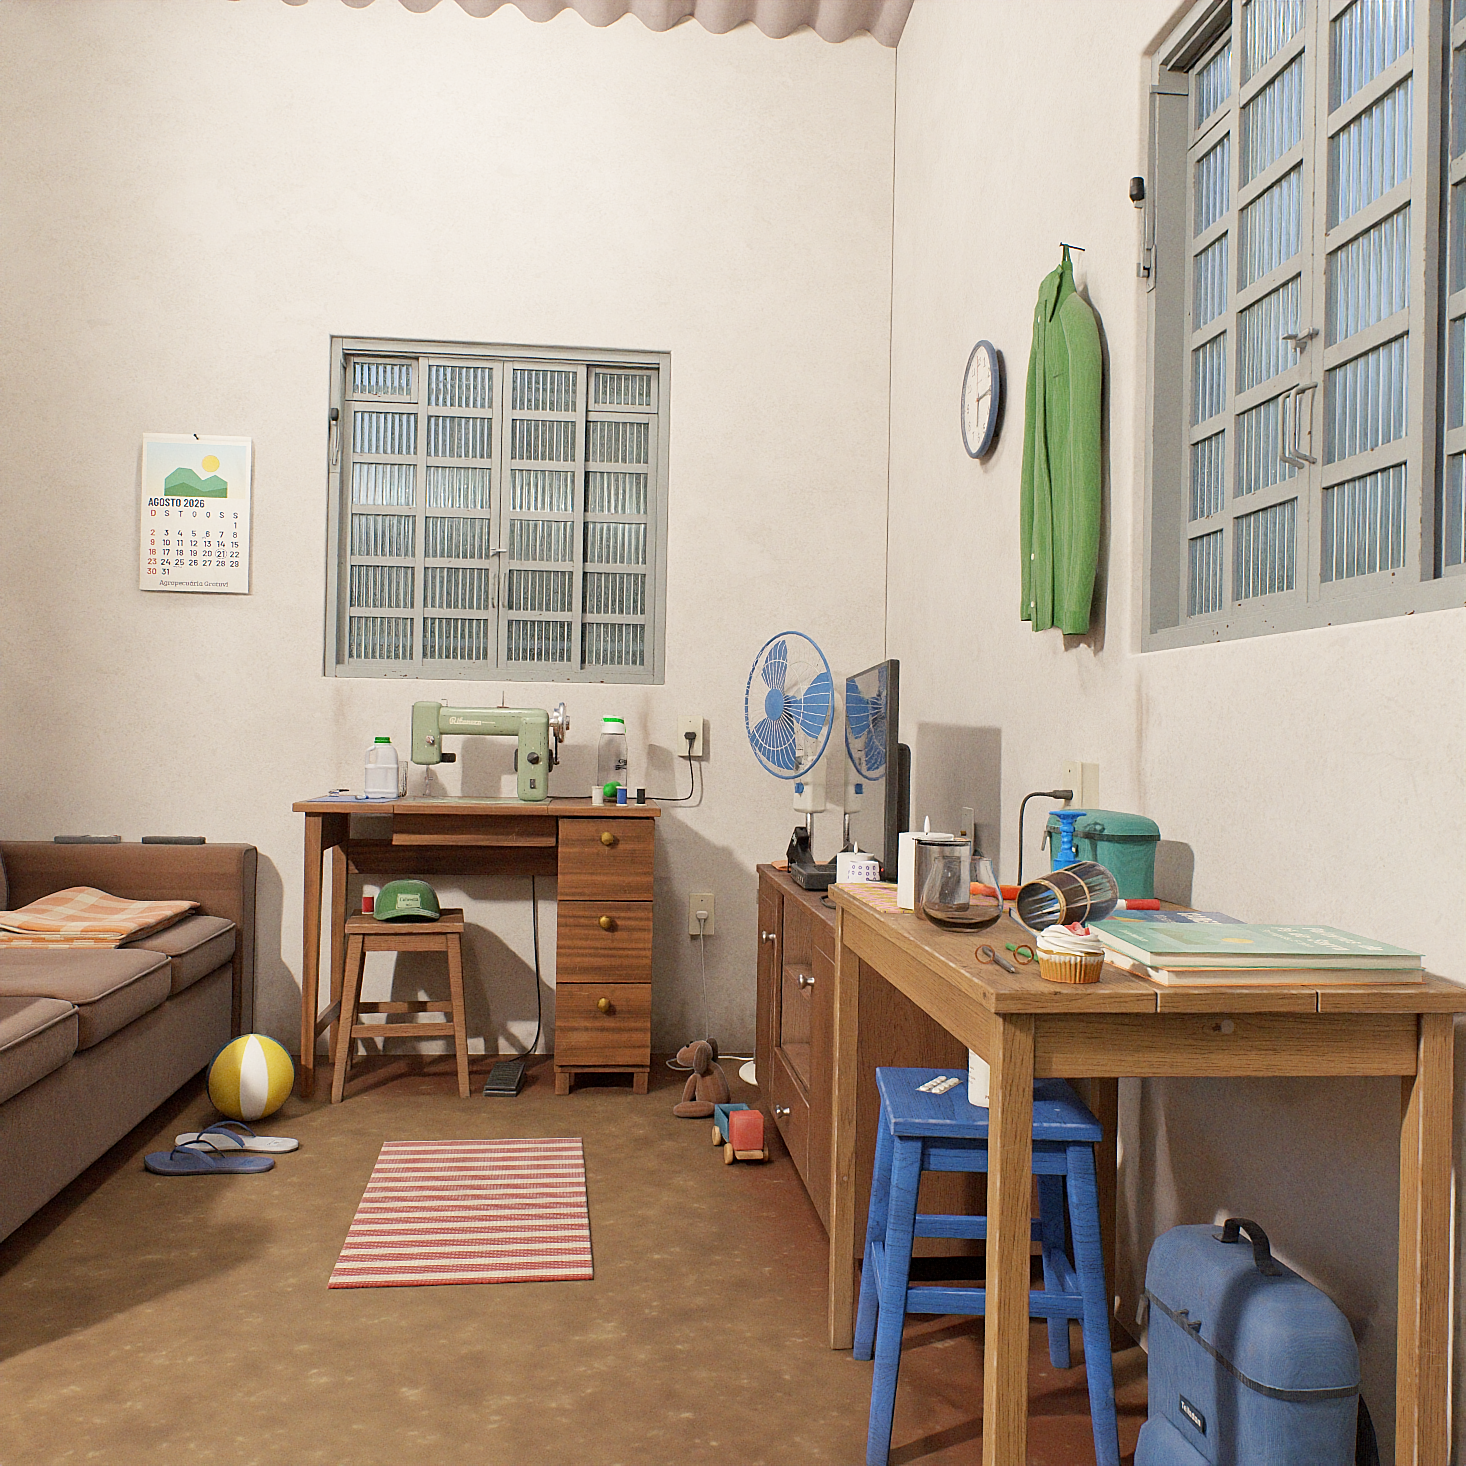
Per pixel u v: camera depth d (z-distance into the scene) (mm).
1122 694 2227
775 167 4014
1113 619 2272
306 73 3880
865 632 4035
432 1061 3818
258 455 3862
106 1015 2648
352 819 3883
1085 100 2453
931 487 3530
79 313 3814
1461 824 1353
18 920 3064
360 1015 3883
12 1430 1788
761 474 4006
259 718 3859
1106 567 2308
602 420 4032
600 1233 2532
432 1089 3522
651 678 3993
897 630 3893
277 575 3865
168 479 3813
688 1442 1791
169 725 3834
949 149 3414
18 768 3793
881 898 1910
